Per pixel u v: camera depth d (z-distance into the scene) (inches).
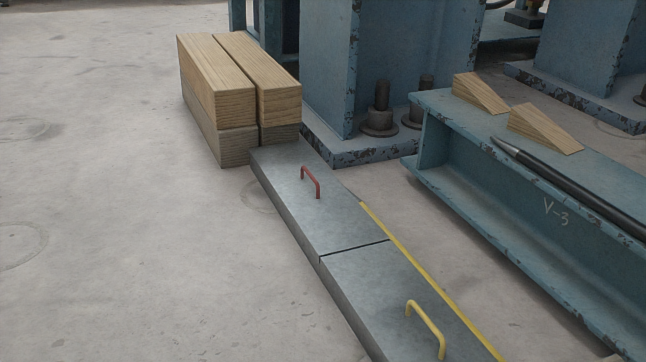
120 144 49.05
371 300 29.53
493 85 66.94
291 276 34.08
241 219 39.38
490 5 92.60
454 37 50.45
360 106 53.42
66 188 42.15
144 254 35.43
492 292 33.52
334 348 29.09
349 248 33.54
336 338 29.71
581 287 31.14
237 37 55.88
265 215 39.95
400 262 32.52
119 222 38.46
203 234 37.60
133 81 63.23
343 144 47.33
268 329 30.10
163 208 40.23
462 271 35.18
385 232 37.12
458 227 39.57
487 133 35.50
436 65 53.87
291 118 45.55
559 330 30.93
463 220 40.40
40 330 29.41
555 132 34.49
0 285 32.37
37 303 31.18
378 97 48.19
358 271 31.63
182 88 58.17
